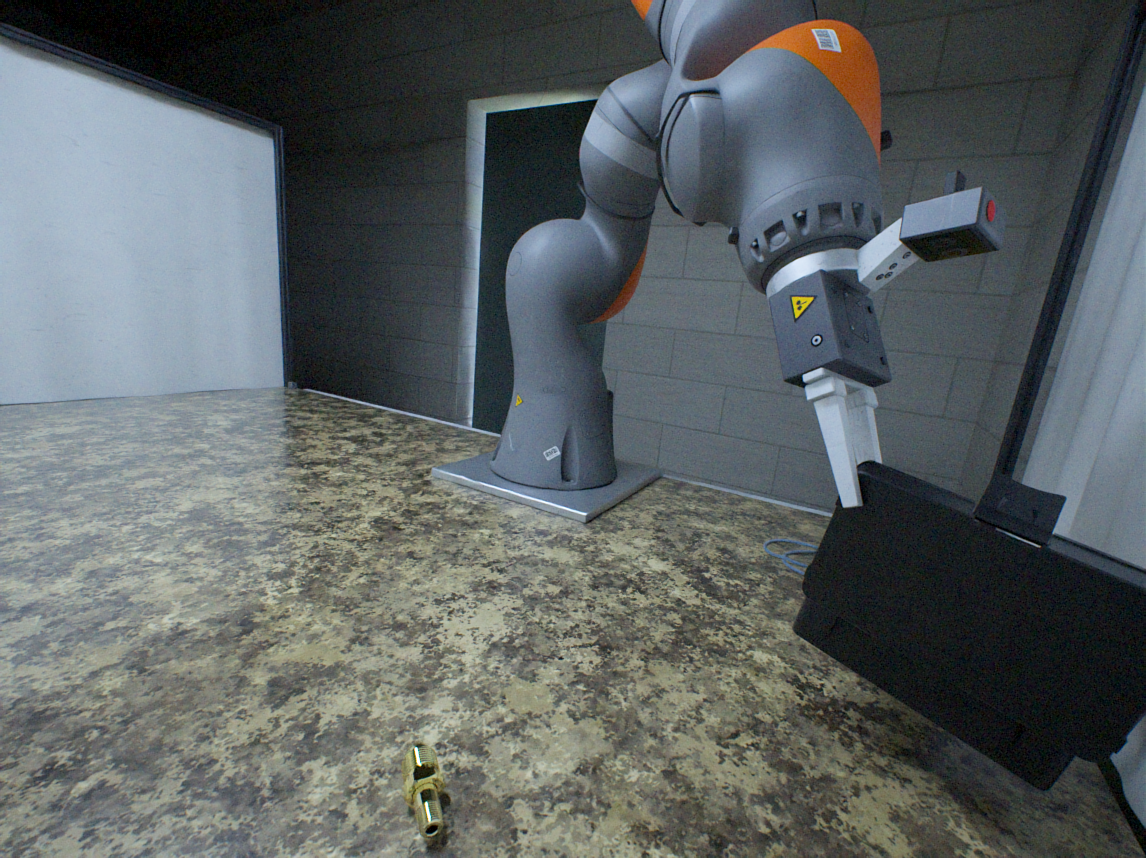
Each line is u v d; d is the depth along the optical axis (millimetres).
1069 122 1446
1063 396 669
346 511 738
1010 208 1625
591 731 388
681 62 432
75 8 3187
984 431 1611
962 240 302
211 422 1133
